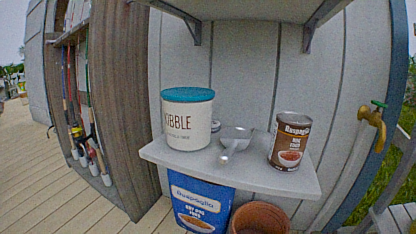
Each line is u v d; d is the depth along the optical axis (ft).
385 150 1.036
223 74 1.545
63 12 4.229
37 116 4.347
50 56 1.878
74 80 2.597
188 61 1.629
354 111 1.165
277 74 1.395
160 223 1.962
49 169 2.280
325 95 1.250
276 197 1.744
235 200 1.976
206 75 1.608
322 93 1.256
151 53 1.760
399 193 1.937
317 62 1.197
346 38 1.014
